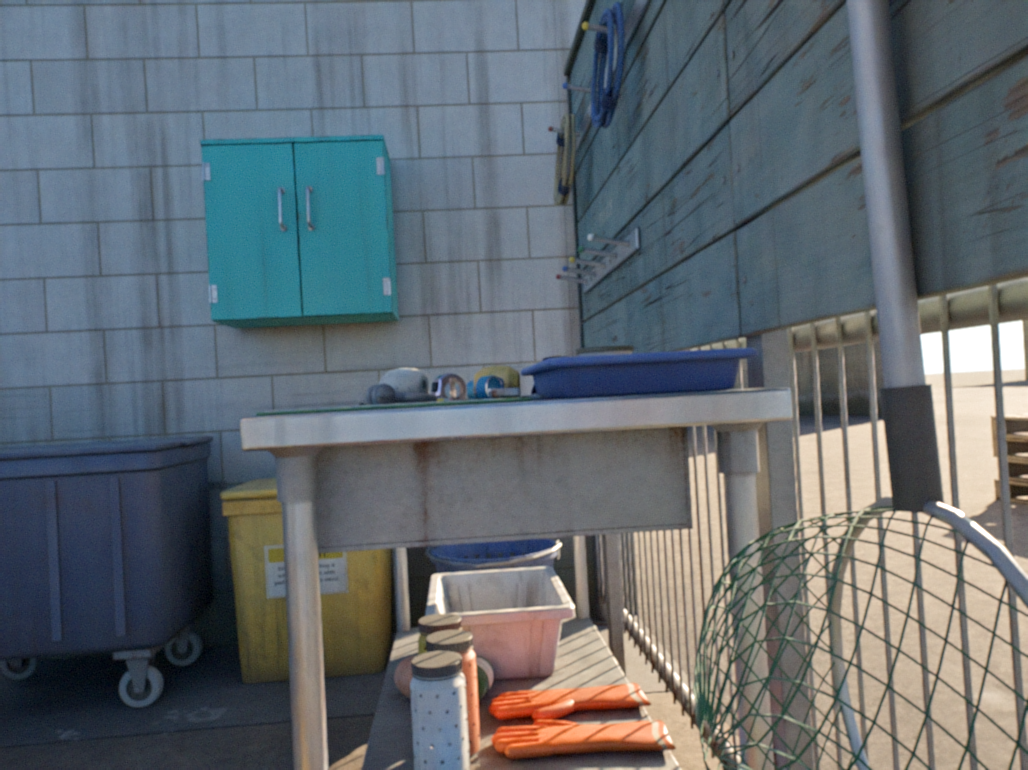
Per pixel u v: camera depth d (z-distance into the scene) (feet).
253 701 8.129
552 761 4.754
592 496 3.305
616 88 5.195
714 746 5.632
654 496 3.321
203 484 9.408
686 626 6.129
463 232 10.337
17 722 7.981
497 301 10.354
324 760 3.035
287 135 10.214
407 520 3.258
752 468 3.101
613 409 2.977
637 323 5.697
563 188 7.298
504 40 10.396
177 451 8.494
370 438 2.921
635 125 5.473
